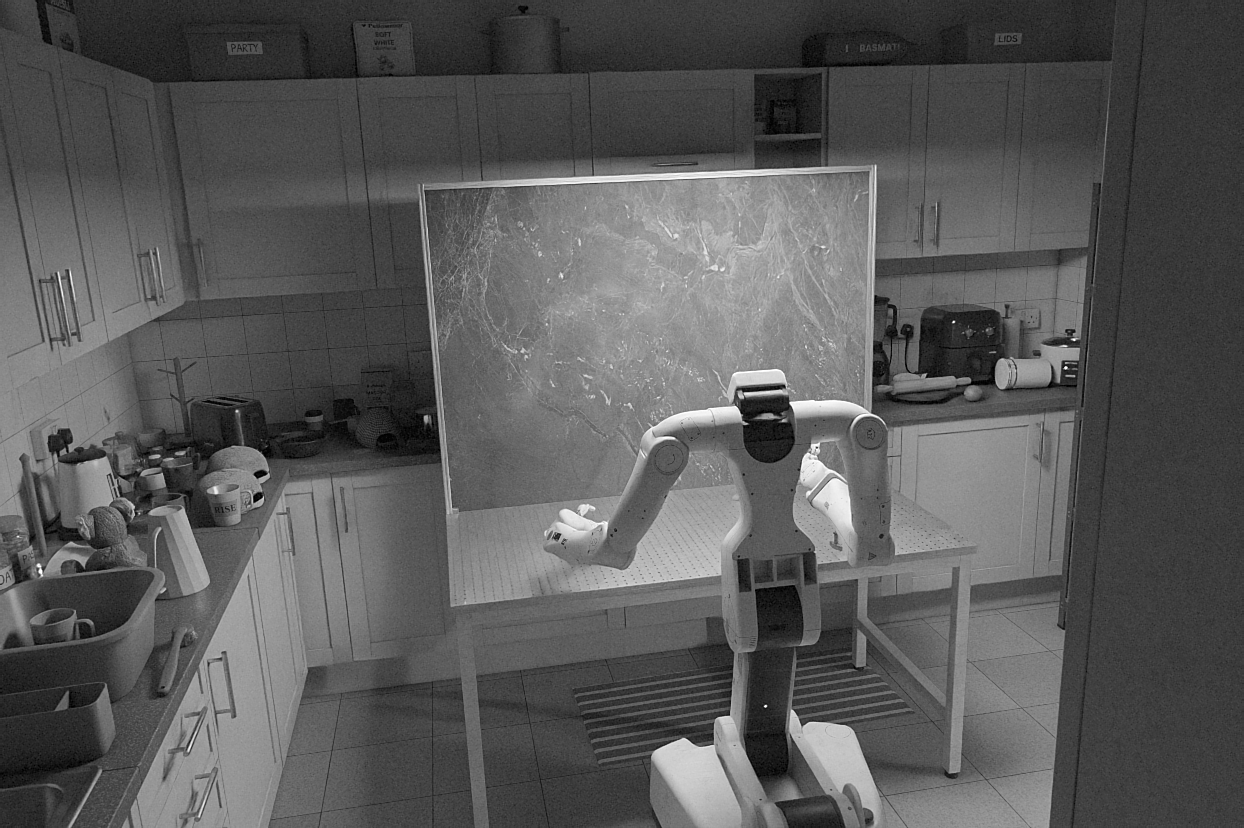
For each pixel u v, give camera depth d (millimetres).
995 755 3043
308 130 3296
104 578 2010
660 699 3433
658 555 2761
